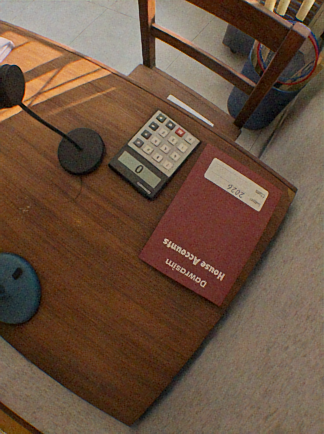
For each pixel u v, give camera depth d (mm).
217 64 603
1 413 266
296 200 497
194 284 435
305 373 201
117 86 482
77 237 457
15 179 467
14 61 492
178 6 1325
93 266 453
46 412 341
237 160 468
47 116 478
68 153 452
